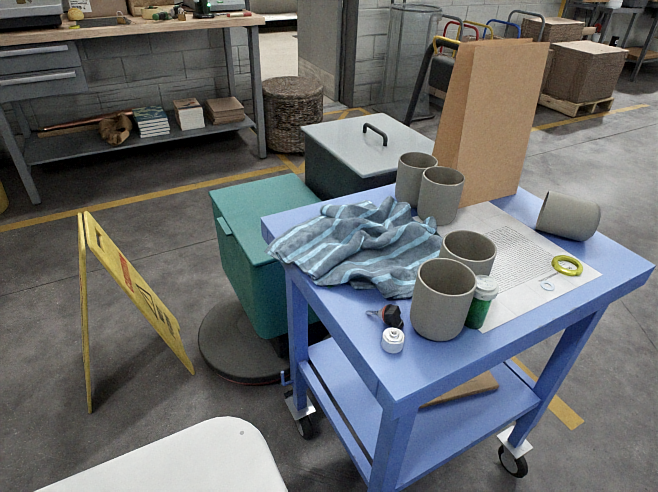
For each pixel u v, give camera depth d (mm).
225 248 1406
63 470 1216
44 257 2010
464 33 3986
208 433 563
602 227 2358
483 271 629
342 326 646
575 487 1217
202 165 2837
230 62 3025
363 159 1230
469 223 886
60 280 1882
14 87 2032
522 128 899
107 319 1703
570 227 810
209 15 2295
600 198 2629
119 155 2934
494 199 972
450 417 996
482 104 818
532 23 3954
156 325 1329
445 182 878
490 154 894
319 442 1317
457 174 851
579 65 3662
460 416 998
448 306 567
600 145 3332
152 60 2855
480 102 813
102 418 1355
